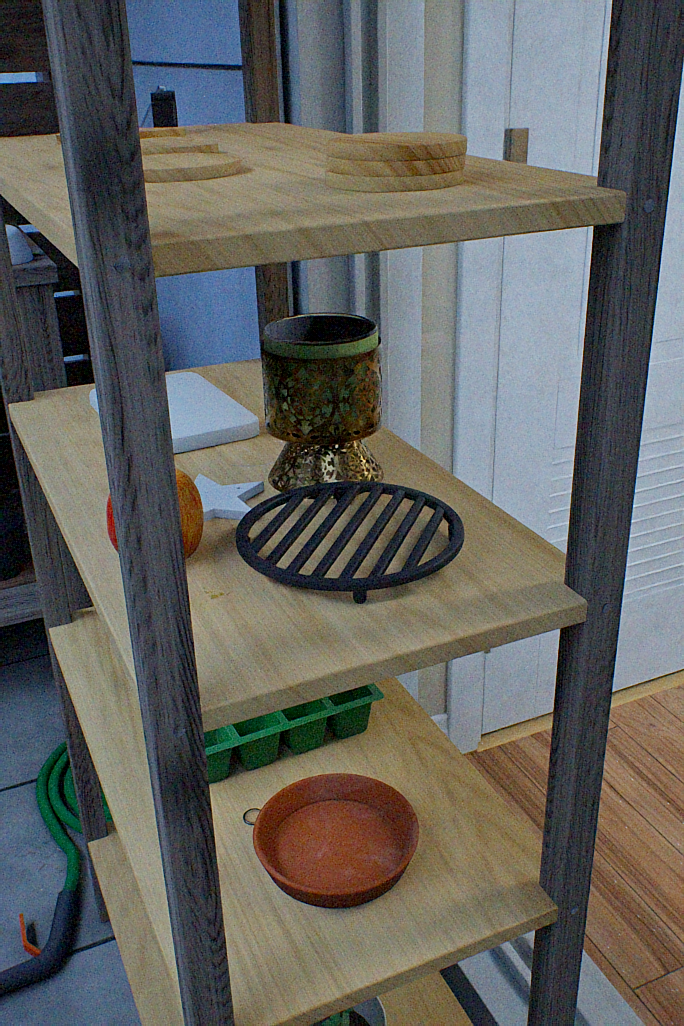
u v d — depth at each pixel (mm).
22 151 903
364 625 685
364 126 1226
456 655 674
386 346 1337
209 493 869
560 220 573
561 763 784
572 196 574
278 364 833
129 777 999
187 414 1027
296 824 922
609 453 657
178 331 1935
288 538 768
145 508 534
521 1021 1208
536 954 892
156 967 1221
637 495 1764
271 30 1087
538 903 841
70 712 1319
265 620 695
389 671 655
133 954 1239
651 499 1783
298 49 1158
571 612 704
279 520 797
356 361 832
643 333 629
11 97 2060
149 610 560
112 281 480
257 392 1140
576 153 1441
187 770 615
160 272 490
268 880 872
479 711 1803
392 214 535
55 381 1715
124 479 523
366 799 944
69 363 2325
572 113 1409
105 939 1460
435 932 817
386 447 978
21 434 1044
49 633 1261
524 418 1587
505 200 567
